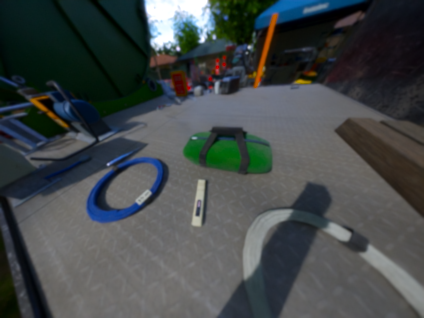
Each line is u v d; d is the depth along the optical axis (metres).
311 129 0.533
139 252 0.243
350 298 0.168
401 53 0.559
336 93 0.886
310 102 0.804
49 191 0.423
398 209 0.246
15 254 0.259
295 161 0.390
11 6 0.660
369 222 0.235
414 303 0.152
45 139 0.796
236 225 0.260
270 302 0.173
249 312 0.169
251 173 0.372
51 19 0.790
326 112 0.651
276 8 2.728
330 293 0.173
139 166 0.474
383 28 0.681
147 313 0.179
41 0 0.739
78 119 0.616
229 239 0.241
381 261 0.177
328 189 0.299
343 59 0.947
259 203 0.293
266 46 1.120
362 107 0.645
